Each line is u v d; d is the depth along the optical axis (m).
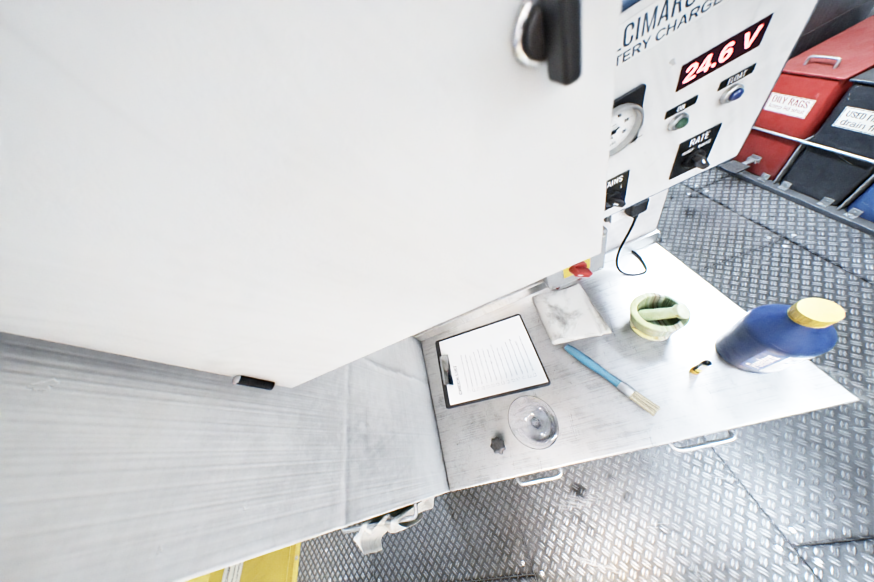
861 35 1.017
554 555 1.043
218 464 0.273
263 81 0.104
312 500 0.341
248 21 0.091
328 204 0.152
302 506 0.326
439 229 0.183
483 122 0.132
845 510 0.797
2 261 0.142
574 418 0.591
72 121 0.103
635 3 0.231
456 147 0.140
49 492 0.183
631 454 1.088
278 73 0.103
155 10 0.085
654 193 0.416
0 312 0.168
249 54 0.098
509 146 0.145
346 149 0.130
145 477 0.225
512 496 1.205
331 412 0.435
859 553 0.753
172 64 0.096
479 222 0.185
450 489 0.637
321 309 0.231
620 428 0.544
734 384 0.498
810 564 0.779
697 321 0.576
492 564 1.117
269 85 0.106
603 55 0.119
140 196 0.129
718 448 0.983
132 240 0.147
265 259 0.175
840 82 0.984
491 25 0.104
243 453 0.297
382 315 0.258
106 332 0.202
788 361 0.415
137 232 0.144
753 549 0.838
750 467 0.925
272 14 0.091
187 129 0.112
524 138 0.143
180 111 0.107
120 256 0.153
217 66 0.098
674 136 0.340
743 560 0.836
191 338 0.229
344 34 0.098
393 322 0.272
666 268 0.663
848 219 1.125
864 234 1.097
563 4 0.085
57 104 0.098
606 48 0.117
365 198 0.153
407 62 0.108
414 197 0.159
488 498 1.245
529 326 0.758
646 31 0.245
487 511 1.221
